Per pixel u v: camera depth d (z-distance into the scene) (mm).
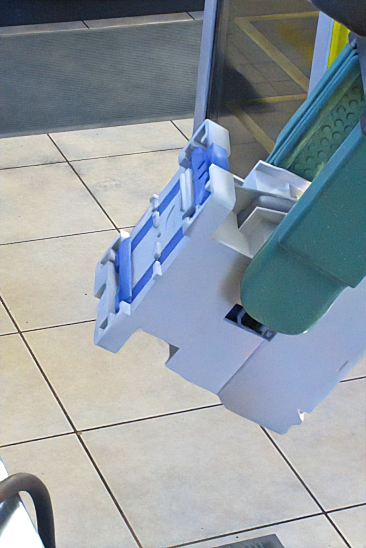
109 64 3647
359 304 488
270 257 462
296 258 461
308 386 510
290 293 467
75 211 3019
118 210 3037
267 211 482
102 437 2396
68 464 2331
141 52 3726
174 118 3424
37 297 2734
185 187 487
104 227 2973
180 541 2200
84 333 2645
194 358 501
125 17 3924
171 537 2206
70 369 2548
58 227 2958
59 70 3592
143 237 509
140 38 3805
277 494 2309
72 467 2325
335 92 496
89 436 2395
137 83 3566
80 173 3160
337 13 442
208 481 2323
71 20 3865
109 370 2555
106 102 3462
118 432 2410
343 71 494
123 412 2456
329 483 2343
